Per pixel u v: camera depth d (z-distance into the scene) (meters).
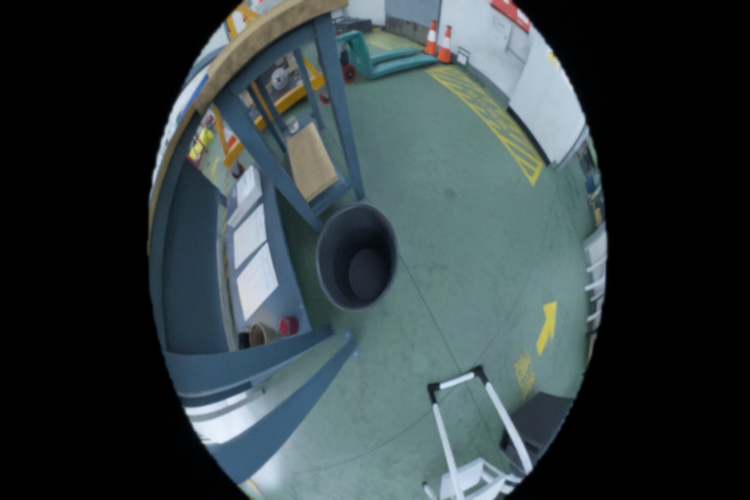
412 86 1.193
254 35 0.097
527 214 0.776
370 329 0.684
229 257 0.634
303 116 0.882
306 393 0.214
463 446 0.460
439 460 0.454
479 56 1.100
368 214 0.504
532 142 0.972
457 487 0.170
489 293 0.677
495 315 0.643
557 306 0.567
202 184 0.227
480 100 1.144
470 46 1.105
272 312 0.546
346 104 0.400
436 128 1.001
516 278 0.677
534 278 0.658
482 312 0.657
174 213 0.109
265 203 0.698
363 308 0.398
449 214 0.808
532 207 0.788
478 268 0.718
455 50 1.339
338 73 0.310
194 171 0.189
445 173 0.883
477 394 0.544
